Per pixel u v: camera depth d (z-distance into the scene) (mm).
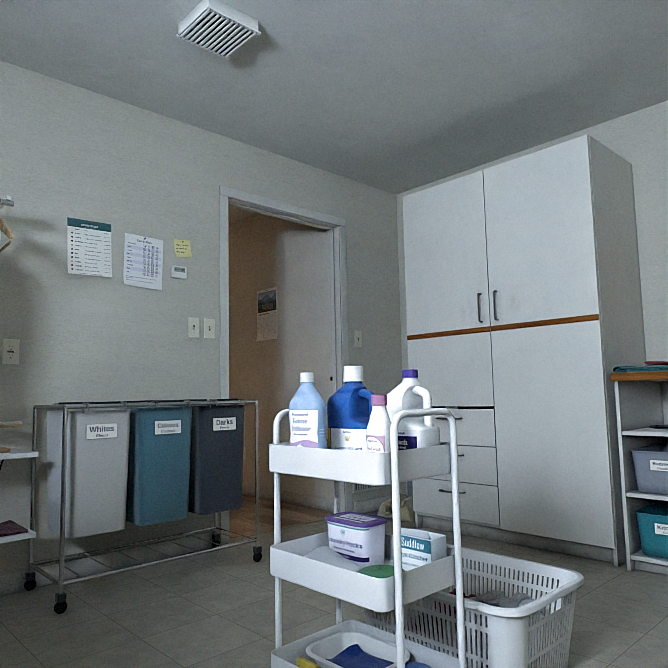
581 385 2834
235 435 2916
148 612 2237
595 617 2095
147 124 3146
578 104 3192
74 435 2382
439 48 2645
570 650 1835
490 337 3218
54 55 2636
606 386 2772
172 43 2565
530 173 3092
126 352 2955
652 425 2763
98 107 2965
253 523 3762
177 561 2925
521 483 3037
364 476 1320
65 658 1854
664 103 3179
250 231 5020
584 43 2630
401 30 2507
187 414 2739
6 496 2528
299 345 4455
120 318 2949
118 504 2487
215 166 3427
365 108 3186
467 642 1563
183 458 2711
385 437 1361
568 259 2915
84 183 2882
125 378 2940
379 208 4424
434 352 3493
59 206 2789
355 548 1582
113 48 2592
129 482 2641
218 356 3329
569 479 2853
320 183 4013
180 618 2169
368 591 1293
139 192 3080
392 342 4395
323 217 3990
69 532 2353
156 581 2613
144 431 2590
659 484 2588
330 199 4067
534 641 1582
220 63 2727
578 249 2880
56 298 2743
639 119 3270
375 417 1384
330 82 2913
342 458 1375
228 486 2869
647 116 3240
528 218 3087
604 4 2366
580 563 2748
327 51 2649
